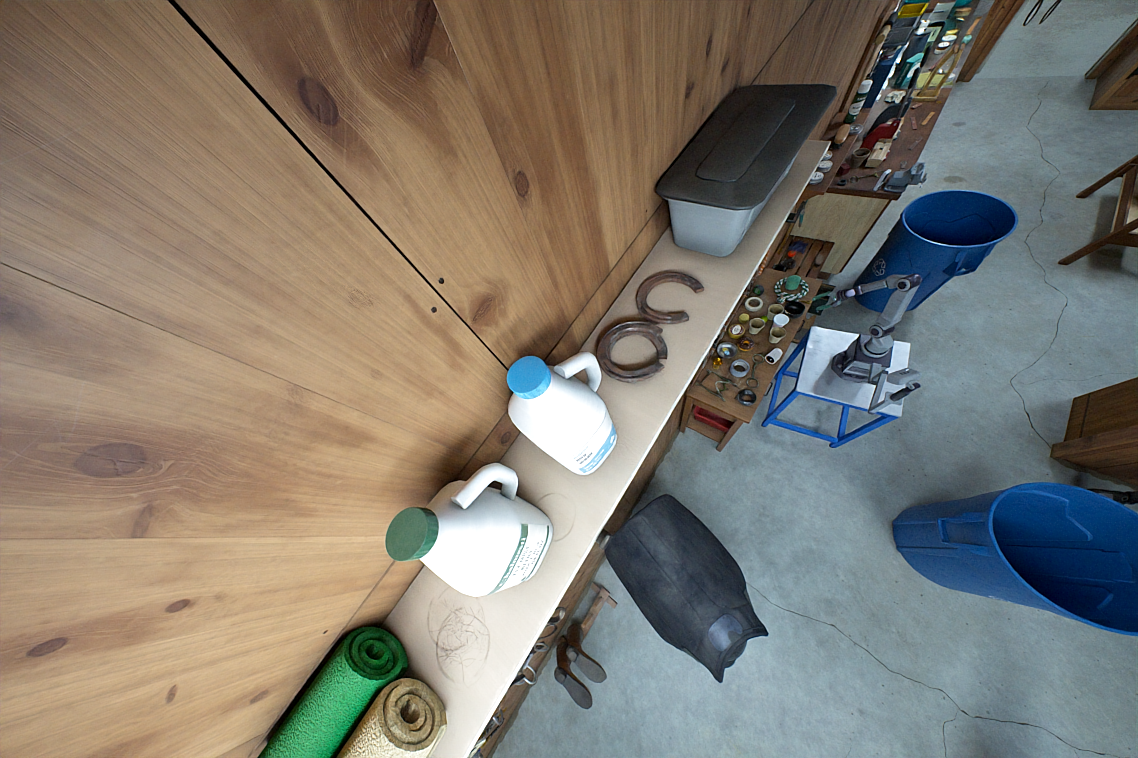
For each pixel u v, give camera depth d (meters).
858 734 1.775
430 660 0.416
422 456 0.372
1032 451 2.105
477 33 0.227
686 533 1.658
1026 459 2.095
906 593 1.970
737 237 0.535
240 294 0.188
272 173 0.177
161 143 0.145
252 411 0.219
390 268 0.250
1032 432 2.148
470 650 0.408
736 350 2.031
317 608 0.345
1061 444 2.038
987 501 1.538
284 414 0.235
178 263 0.164
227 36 0.147
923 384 2.449
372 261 0.238
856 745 1.759
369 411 0.290
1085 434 1.984
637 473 1.965
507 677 0.385
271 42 0.157
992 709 1.689
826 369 1.971
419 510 0.271
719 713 1.959
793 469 2.432
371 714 0.336
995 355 2.405
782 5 0.631
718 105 0.596
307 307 0.217
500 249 0.330
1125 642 1.669
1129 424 1.798
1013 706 1.676
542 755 2.094
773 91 0.555
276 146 0.174
